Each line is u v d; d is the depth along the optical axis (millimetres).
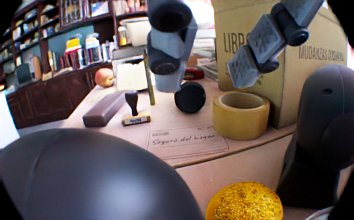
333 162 82
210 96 439
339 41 220
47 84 2030
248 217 103
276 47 60
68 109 2260
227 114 247
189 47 58
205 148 246
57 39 2169
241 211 109
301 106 119
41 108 2141
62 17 1823
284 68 214
